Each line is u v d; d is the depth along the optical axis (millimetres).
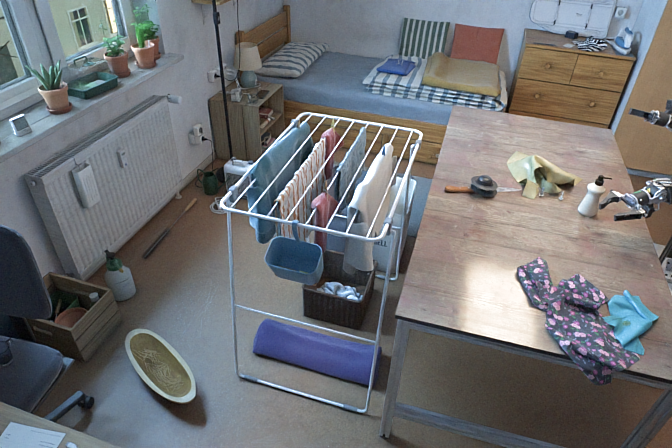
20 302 1487
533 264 1640
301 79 3739
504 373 2171
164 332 2294
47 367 1533
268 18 4027
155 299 2463
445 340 2314
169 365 2114
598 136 2495
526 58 3492
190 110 3195
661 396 1389
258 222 1750
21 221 2086
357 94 3550
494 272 1618
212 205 3136
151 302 2446
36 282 1431
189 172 3345
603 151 2360
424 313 1459
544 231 1813
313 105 3677
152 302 2446
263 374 2126
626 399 2077
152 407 1976
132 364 2141
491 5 3766
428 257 1669
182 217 3033
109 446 1090
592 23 3571
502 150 2327
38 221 2176
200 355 2195
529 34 3626
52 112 2107
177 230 2926
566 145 2396
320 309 2347
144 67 2599
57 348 2140
